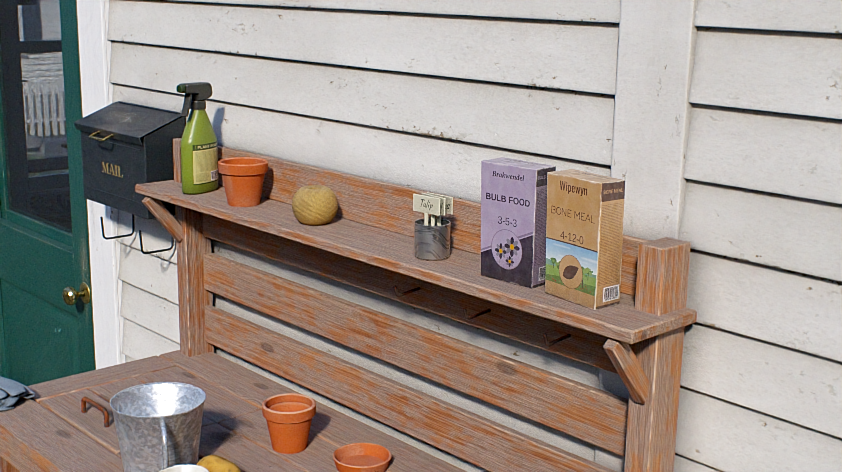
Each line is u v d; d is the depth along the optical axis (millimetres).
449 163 2005
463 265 1861
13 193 3604
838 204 1469
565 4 1751
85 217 3127
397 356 2126
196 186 2414
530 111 1843
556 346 1818
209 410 2313
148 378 2490
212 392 2413
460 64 1942
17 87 3462
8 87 3513
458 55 1945
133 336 3025
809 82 1469
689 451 1693
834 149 1459
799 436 1559
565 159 1806
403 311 2162
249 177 2275
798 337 1530
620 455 1788
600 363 1753
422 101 2034
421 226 1878
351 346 2230
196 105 2400
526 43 1829
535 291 1713
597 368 1817
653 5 1620
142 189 2501
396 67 2064
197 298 2621
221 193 2438
